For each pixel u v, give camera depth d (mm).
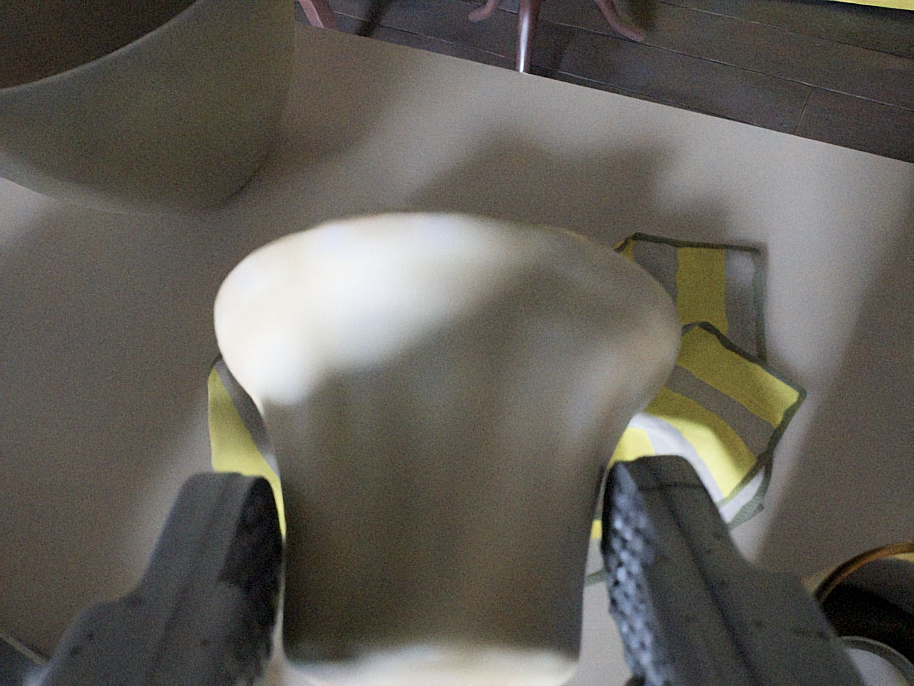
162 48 214
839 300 266
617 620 95
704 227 291
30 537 257
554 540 85
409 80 362
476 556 79
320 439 88
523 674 78
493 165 324
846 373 251
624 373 95
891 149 1170
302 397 90
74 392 288
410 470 82
